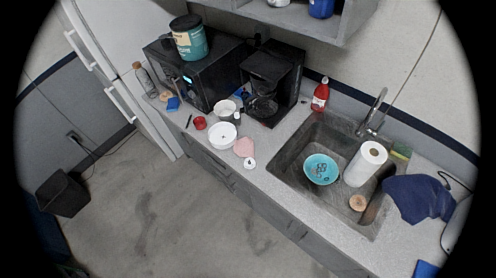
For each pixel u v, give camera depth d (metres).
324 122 1.079
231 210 1.752
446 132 0.754
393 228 0.751
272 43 0.947
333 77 0.989
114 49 1.091
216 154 1.024
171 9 1.226
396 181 0.844
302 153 1.178
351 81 0.935
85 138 1.942
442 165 0.859
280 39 1.048
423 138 0.854
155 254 1.584
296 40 0.987
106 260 1.566
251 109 1.053
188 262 1.537
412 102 0.790
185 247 1.605
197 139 1.088
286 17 0.609
